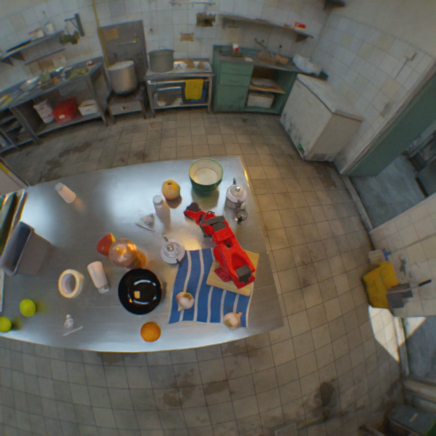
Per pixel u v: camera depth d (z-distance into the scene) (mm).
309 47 1817
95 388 800
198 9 1281
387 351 1112
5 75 975
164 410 825
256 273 608
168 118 2202
